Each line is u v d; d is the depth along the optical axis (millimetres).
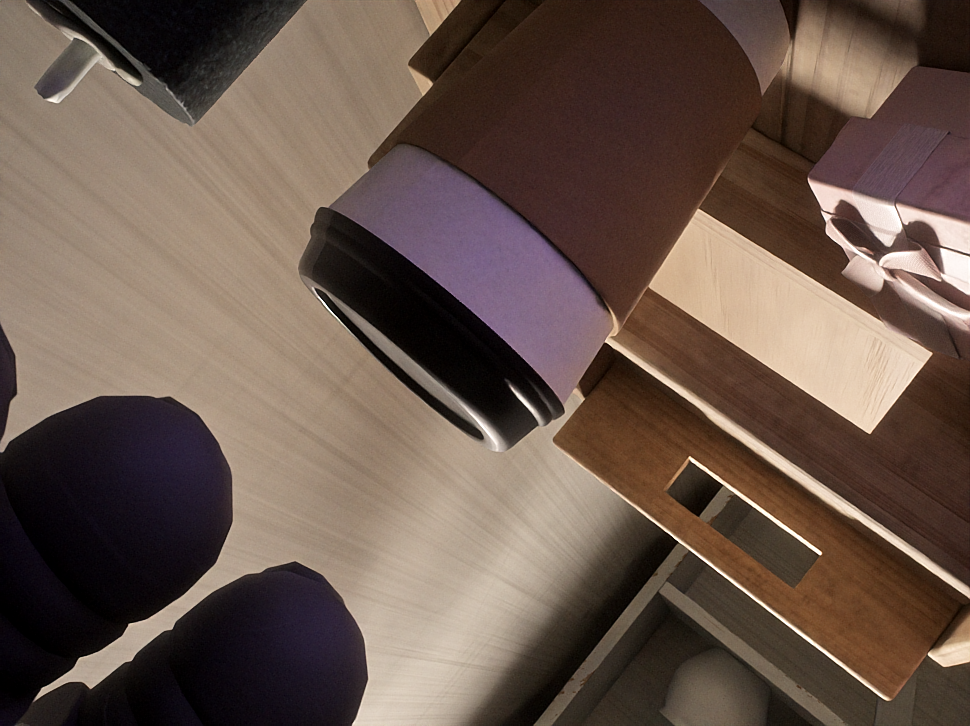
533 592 1075
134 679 68
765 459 538
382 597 716
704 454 560
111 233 318
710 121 203
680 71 198
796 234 252
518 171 190
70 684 73
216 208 348
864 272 206
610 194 193
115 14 187
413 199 192
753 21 205
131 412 59
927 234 182
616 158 193
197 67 201
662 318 253
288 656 67
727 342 247
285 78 336
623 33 197
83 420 58
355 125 379
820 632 519
